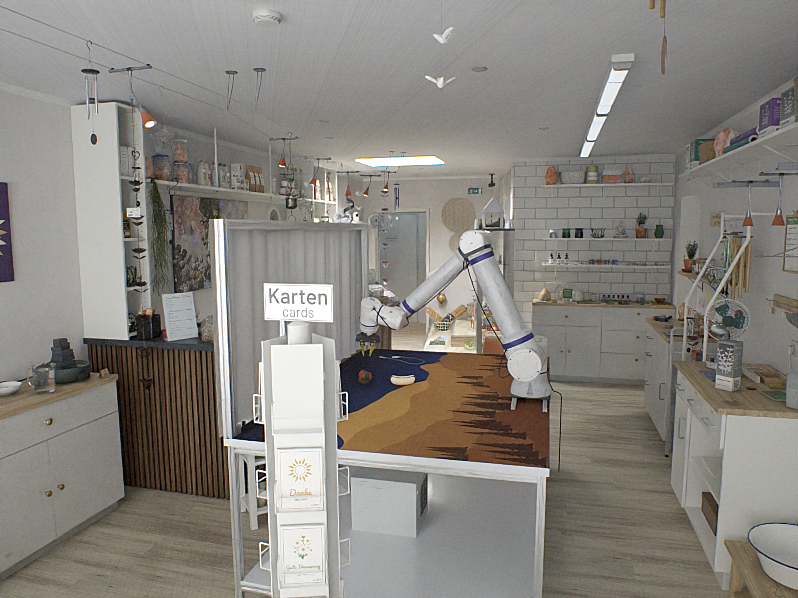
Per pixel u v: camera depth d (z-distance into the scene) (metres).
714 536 2.994
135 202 3.860
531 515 3.013
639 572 2.870
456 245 9.058
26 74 2.985
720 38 2.487
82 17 2.208
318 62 2.874
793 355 3.097
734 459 2.634
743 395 2.815
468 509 3.086
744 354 3.925
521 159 6.740
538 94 3.572
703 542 2.938
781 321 3.297
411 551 2.679
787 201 3.245
